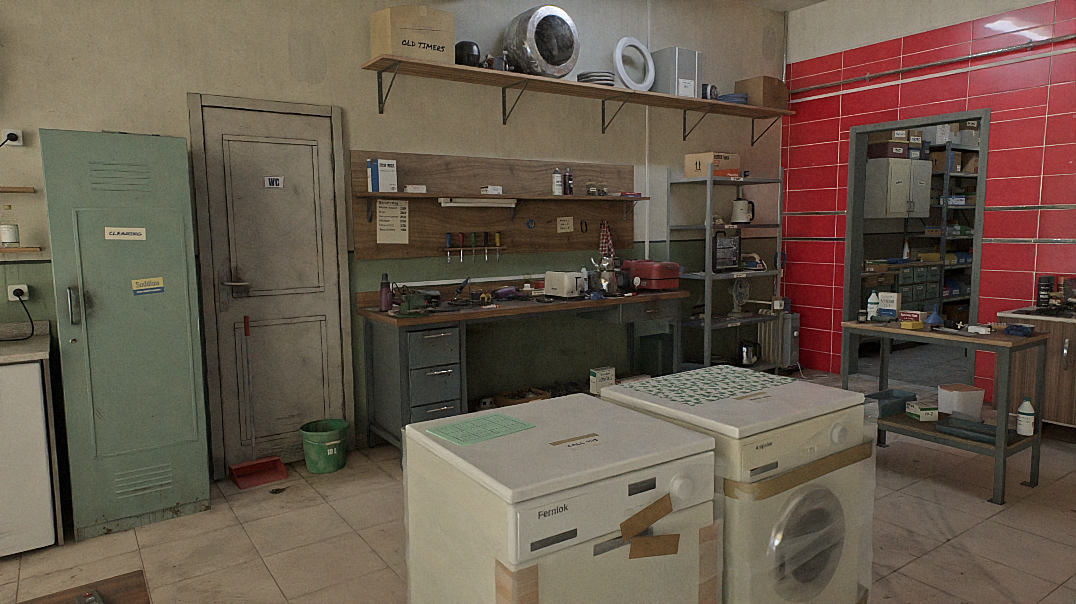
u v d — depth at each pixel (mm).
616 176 5256
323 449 3777
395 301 3998
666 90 5145
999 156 4974
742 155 6130
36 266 3250
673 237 5707
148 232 3082
